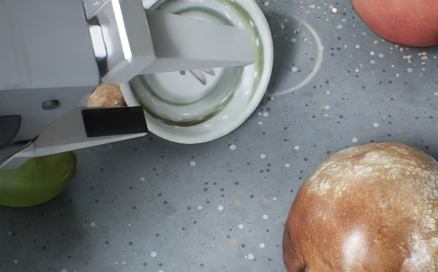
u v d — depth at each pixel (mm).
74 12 302
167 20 321
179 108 518
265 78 524
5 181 462
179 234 487
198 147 520
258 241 483
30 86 285
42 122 326
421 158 447
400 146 455
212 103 527
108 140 414
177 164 513
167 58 314
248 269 474
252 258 477
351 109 531
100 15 309
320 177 452
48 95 297
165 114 513
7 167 397
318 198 440
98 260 480
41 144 391
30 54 288
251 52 353
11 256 484
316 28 568
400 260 421
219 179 507
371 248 418
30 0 294
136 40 300
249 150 517
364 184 429
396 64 549
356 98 535
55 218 496
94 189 506
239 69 529
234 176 507
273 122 528
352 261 420
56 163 469
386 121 525
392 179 429
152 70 324
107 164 515
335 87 541
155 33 314
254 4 509
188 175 509
